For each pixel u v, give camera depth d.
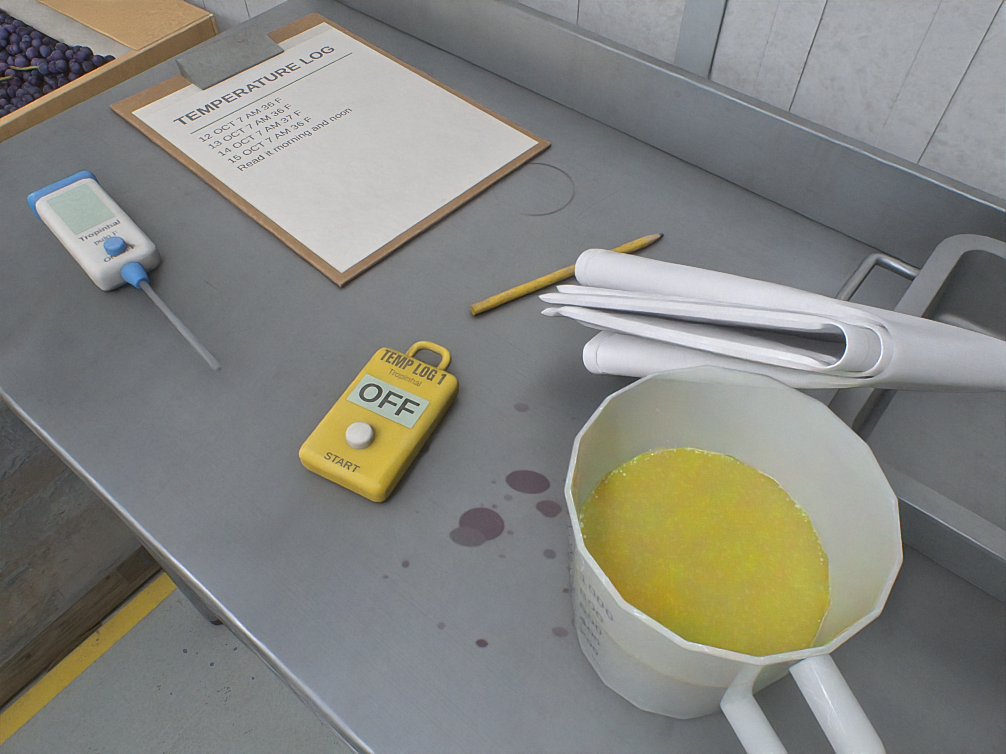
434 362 0.509
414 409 0.461
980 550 0.388
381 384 0.472
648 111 0.632
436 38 0.740
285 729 1.167
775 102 0.589
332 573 0.419
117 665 1.224
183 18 0.890
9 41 0.918
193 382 0.498
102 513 1.148
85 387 0.495
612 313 0.445
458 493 0.449
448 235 0.585
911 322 0.362
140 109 0.675
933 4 0.481
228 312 0.536
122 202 0.606
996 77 0.483
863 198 0.557
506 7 0.661
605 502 0.363
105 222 0.556
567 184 0.622
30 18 1.022
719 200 0.611
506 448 0.468
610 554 0.347
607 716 0.375
